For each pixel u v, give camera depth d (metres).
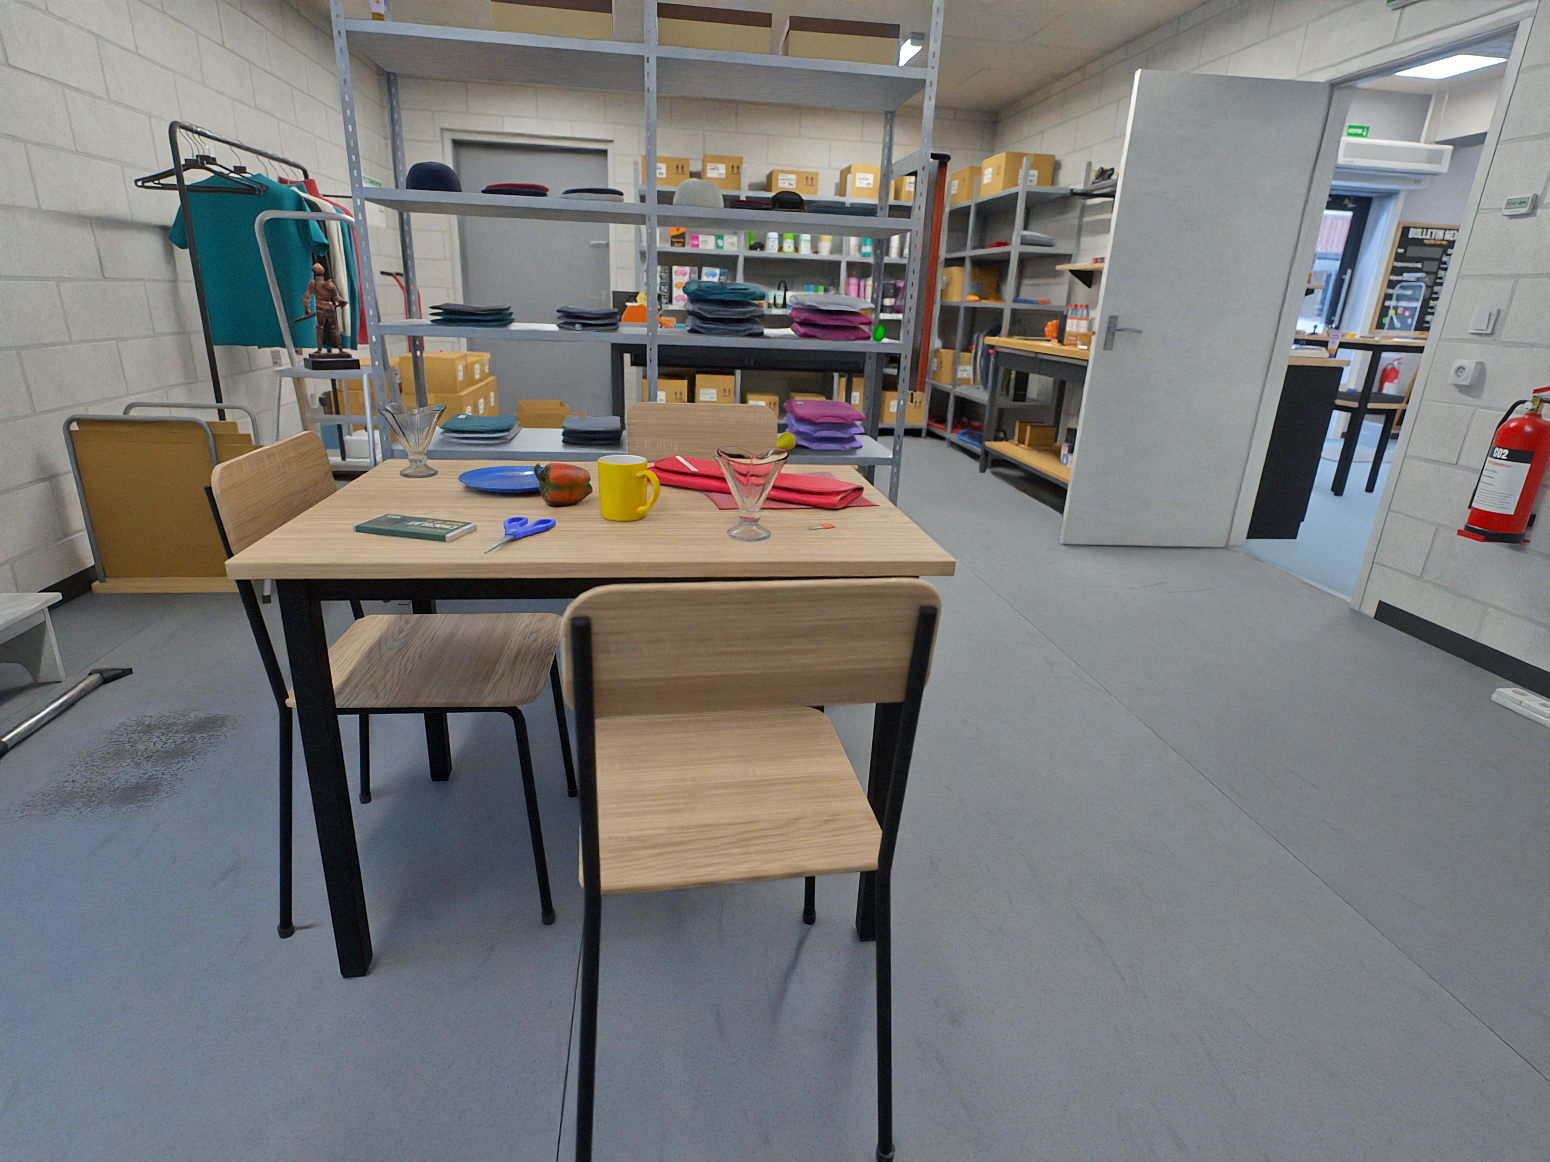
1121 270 3.596
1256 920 1.573
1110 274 3.599
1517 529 2.572
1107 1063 1.260
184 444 2.800
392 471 1.608
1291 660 2.778
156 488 2.847
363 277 2.554
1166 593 3.387
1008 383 5.827
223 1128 1.107
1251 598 3.373
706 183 2.775
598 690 0.822
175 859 1.608
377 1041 1.243
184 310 3.522
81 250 2.892
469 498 1.433
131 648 2.490
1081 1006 1.361
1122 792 1.972
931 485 5.199
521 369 7.067
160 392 3.348
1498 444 2.562
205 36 3.701
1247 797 1.974
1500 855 1.799
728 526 1.331
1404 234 7.470
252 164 4.125
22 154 2.624
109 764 1.902
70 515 2.831
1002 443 5.525
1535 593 2.617
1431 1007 1.390
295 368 2.920
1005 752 2.126
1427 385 2.978
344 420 3.137
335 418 3.130
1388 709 2.456
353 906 1.307
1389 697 2.535
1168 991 1.399
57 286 2.776
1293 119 3.441
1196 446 3.884
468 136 6.310
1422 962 1.487
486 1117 1.137
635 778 1.146
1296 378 4.007
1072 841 1.782
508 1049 1.239
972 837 1.781
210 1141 1.090
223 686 2.286
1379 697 2.532
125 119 3.136
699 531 1.296
